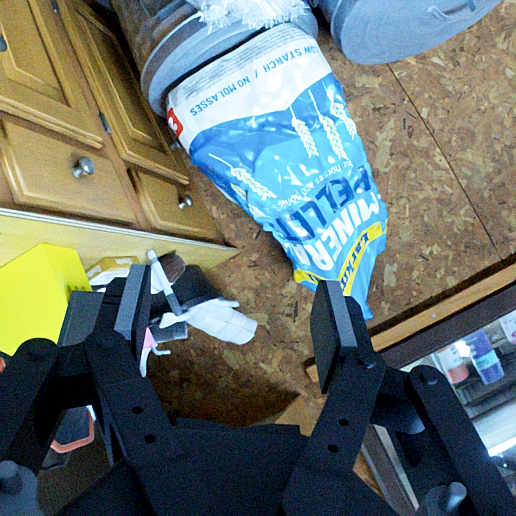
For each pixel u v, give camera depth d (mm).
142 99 1337
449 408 140
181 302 1182
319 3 1052
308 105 1026
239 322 1289
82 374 140
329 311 172
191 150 1066
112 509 104
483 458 126
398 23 1026
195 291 1212
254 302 1409
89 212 790
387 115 1334
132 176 1033
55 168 736
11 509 105
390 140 1330
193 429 127
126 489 109
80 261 848
